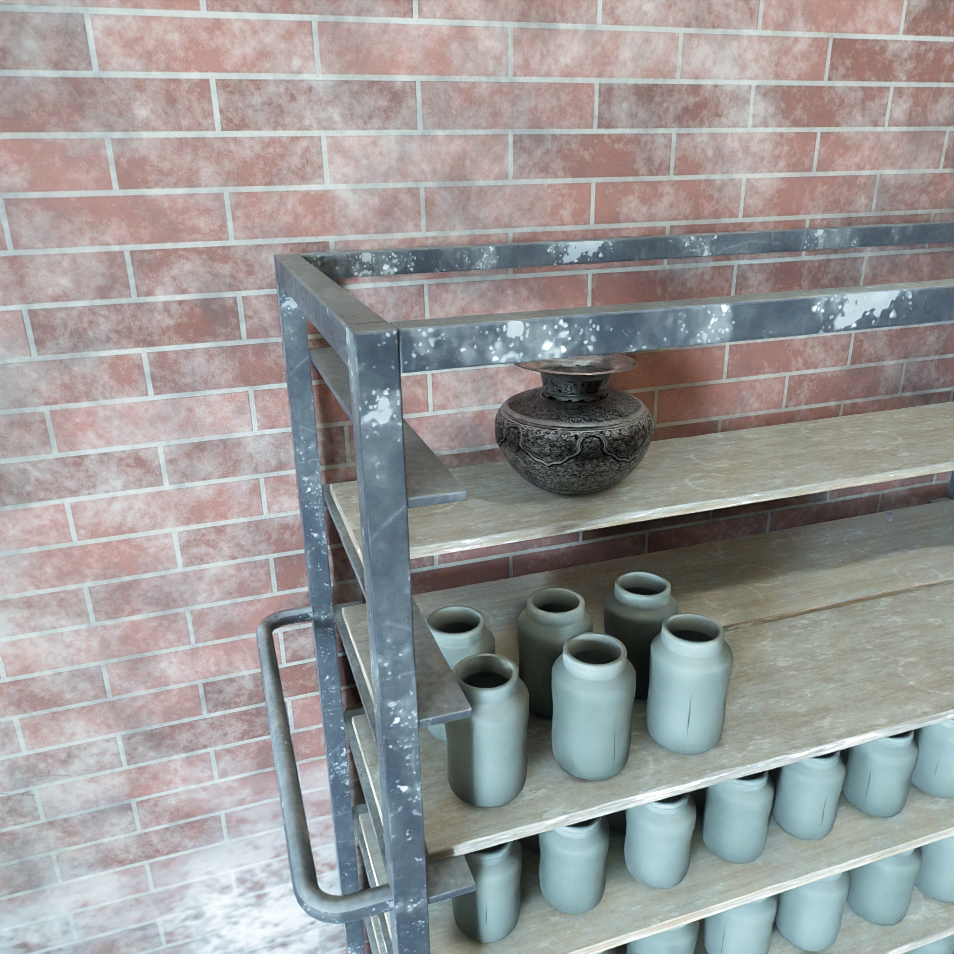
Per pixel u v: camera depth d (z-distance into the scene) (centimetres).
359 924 137.4
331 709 120.6
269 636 108.5
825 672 97.7
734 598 114.6
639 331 57.3
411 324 53.1
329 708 120.4
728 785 91.5
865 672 97.5
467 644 82.7
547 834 86.1
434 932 86.9
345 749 123.9
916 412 132.3
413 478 60.0
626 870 94.0
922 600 113.1
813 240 118.9
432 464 62.7
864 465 110.0
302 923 143.0
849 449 116.2
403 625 59.5
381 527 56.2
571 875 85.6
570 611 86.0
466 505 99.6
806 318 61.4
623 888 91.7
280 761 85.4
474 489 104.5
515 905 84.8
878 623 107.7
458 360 53.7
